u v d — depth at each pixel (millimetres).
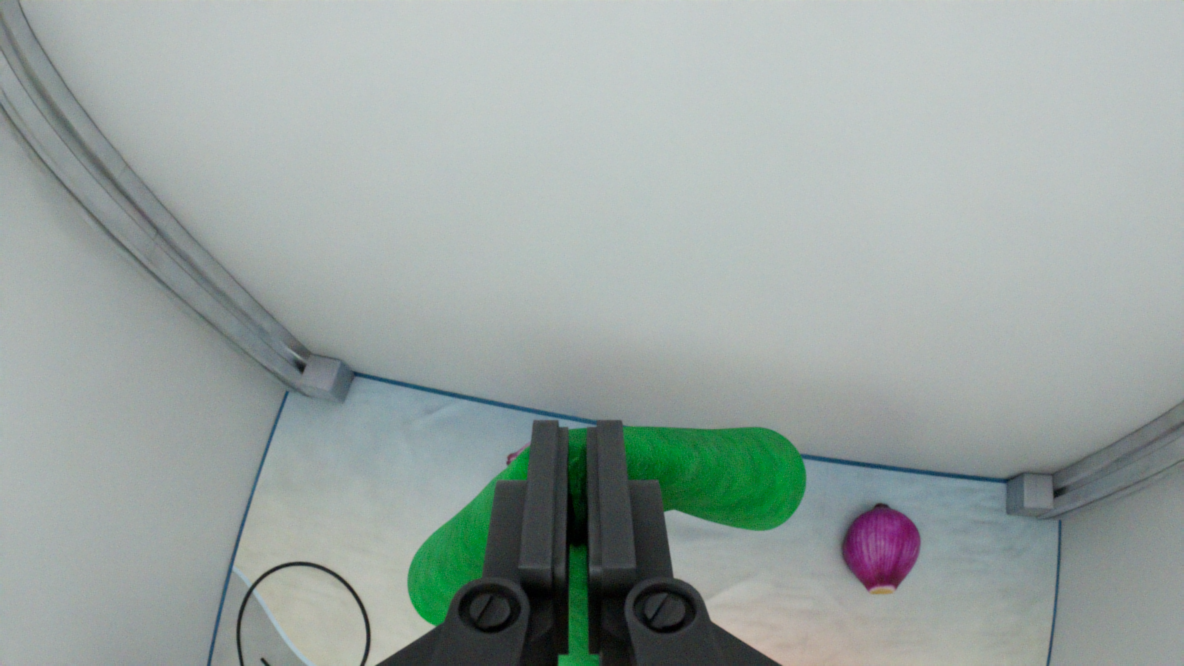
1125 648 287
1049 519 465
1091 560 390
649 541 99
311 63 208
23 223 241
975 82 153
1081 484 410
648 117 208
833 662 436
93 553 319
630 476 145
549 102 211
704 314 331
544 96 208
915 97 167
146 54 205
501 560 94
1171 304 203
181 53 205
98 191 277
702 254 279
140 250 327
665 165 229
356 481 539
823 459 521
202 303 401
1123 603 317
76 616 286
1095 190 170
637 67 188
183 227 368
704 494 175
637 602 83
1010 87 149
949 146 181
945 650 425
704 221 256
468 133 234
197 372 447
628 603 81
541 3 170
